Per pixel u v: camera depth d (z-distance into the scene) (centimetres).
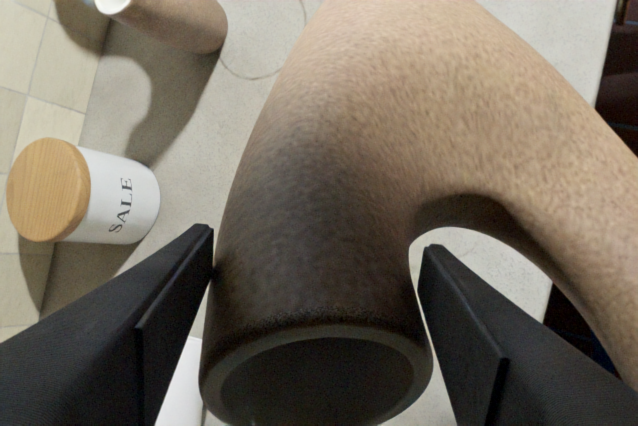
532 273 53.7
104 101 76.0
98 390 6.1
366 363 14.0
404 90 17.6
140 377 7.6
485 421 7.8
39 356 6.1
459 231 56.6
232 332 10.7
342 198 12.8
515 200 18.9
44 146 60.5
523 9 55.8
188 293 10.4
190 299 10.7
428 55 18.8
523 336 8.0
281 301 10.6
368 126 15.6
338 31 19.3
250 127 66.8
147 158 72.3
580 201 19.2
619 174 19.8
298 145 14.1
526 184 19.1
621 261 18.1
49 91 70.7
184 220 69.3
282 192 12.9
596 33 53.1
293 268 11.1
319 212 12.3
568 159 19.8
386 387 13.2
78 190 58.1
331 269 11.1
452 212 18.2
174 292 9.2
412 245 58.4
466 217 19.0
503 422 7.4
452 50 19.3
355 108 15.7
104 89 76.2
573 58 53.7
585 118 20.7
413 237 15.9
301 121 14.9
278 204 12.6
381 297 11.0
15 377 5.6
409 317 11.2
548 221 19.0
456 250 56.6
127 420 7.3
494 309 9.0
